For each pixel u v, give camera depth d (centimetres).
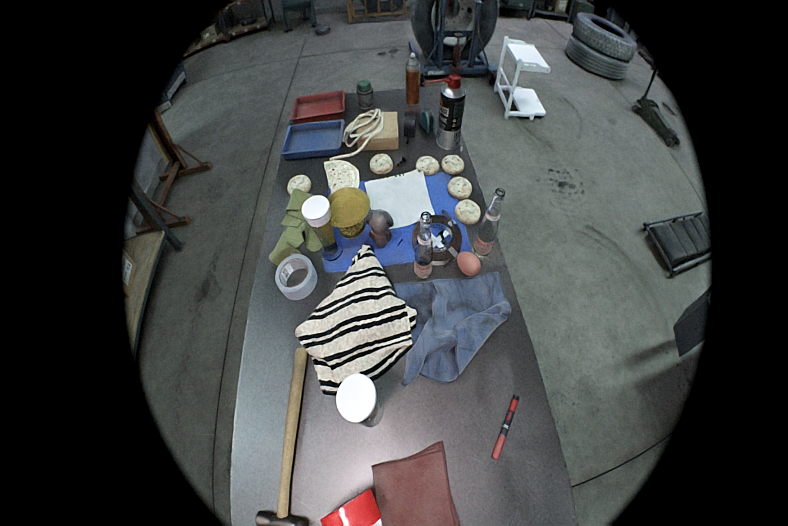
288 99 288.4
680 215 198.9
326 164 101.3
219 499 111.5
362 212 79.7
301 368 62.9
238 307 164.6
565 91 310.0
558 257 187.1
